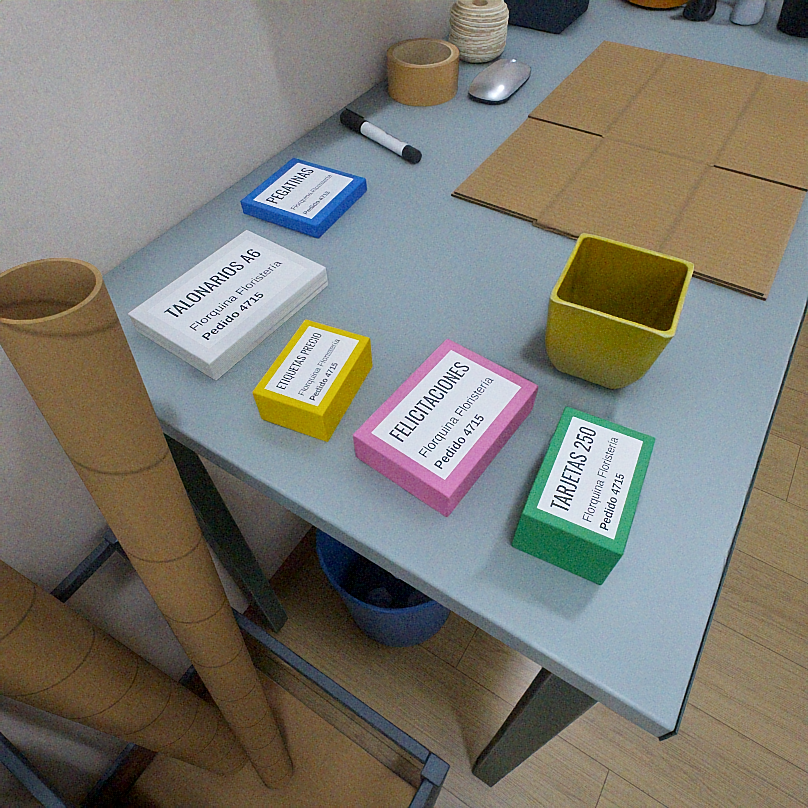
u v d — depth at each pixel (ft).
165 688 2.352
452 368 1.473
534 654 1.176
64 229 1.719
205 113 1.970
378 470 1.395
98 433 1.078
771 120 2.360
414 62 2.662
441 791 3.455
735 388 1.539
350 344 1.510
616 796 3.422
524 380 1.444
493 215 2.039
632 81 2.600
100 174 1.742
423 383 1.444
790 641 3.935
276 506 3.662
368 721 1.894
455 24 2.691
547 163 2.195
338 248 1.942
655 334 1.275
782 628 3.988
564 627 1.170
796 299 1.744
